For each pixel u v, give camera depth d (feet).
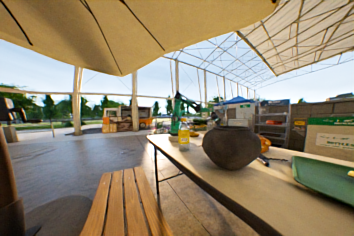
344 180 0.653
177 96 2.399
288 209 0.451
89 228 0.917
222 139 0.902
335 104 3.662
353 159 2.613
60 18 3.013
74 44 3.881
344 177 0.685
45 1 2.731
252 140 0.822
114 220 1.051
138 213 1.207
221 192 0.691
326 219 0.416
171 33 3.850
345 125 2.640
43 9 2.836
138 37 4.193
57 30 3.257
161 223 1.062
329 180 0.643
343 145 2.684
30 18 2.965
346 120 2.625
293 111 5.035
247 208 0.505
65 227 1.541
